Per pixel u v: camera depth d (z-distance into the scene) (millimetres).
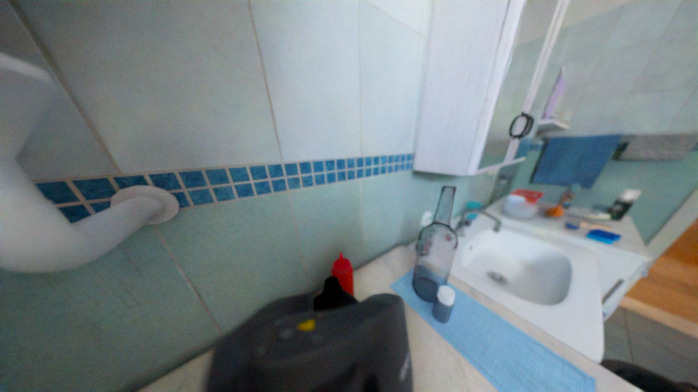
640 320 1118
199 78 211
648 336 1027
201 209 253
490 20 312
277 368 56
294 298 128
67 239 108
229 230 285
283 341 69
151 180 214
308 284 433
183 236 250
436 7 380
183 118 213
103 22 162
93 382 242
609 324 1100
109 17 163
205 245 271
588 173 1164
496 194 1352
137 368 268
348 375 63
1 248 90
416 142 510
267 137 275
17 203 92
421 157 508
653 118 972
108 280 219
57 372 217
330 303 224
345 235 457
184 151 223
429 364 289
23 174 96
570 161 1217
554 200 1380
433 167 483
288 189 323
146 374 278
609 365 790
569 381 263
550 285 592
